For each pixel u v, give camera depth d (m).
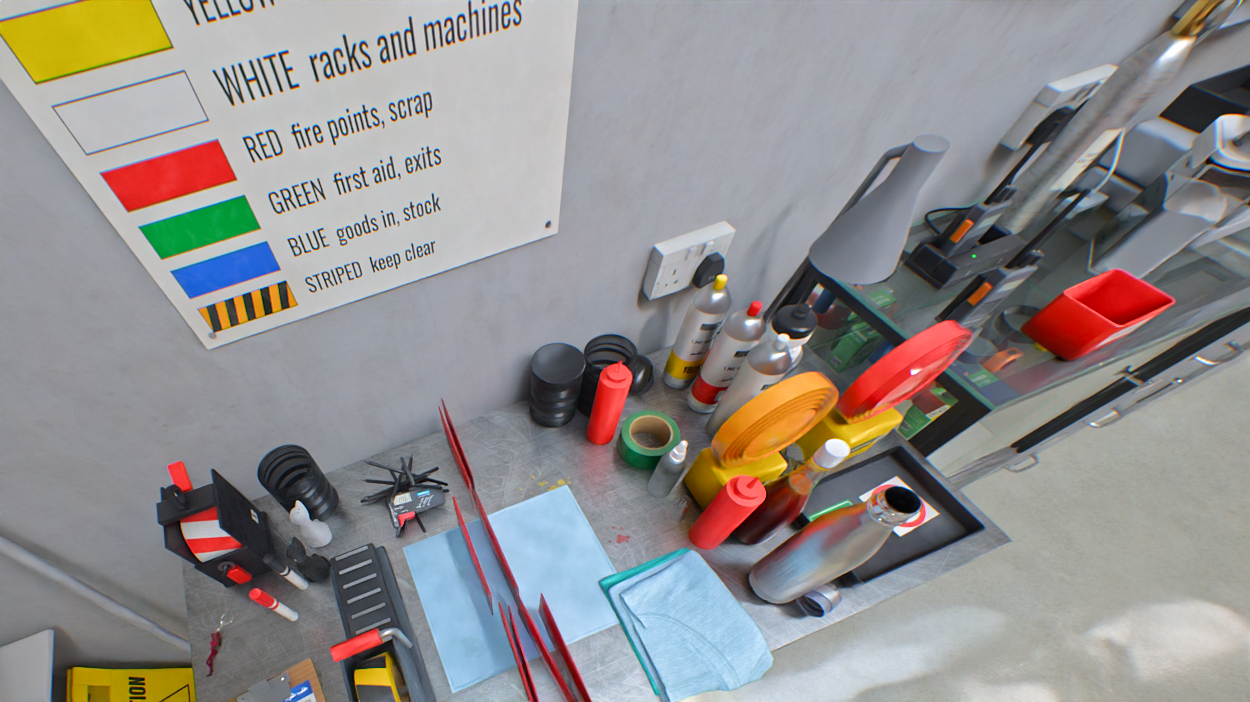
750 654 0.691
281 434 0.818
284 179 0.505
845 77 0.656
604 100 0.563
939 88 0.731
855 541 0.540
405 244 0.615
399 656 0.617
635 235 0.747
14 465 0.674
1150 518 1.650
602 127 0.588
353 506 0.881
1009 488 1.743
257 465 0.860
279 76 0.436
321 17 0.415
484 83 0.501
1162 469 1.728
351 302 0.659
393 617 0.730
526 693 0.685
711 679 0.683
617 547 0.801
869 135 0.756
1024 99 0.817
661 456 0.825
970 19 0.653
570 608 0.757
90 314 0.547
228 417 0.745
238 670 0.758
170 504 0.694
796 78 0.630
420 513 0.862
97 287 0.527
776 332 0.763
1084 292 0.794
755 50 0.580
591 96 0.554
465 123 0.525
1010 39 0.705
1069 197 0.922
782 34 0.576
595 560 0.790
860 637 1.551
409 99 0.488
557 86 0.529
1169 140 0.832
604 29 0.504
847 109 0.700
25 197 0.443
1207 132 0.733
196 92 0.425
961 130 0.822
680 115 0.613
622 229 0.728
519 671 0.669
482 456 0.908
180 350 0.624
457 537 0.831
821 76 0.641
